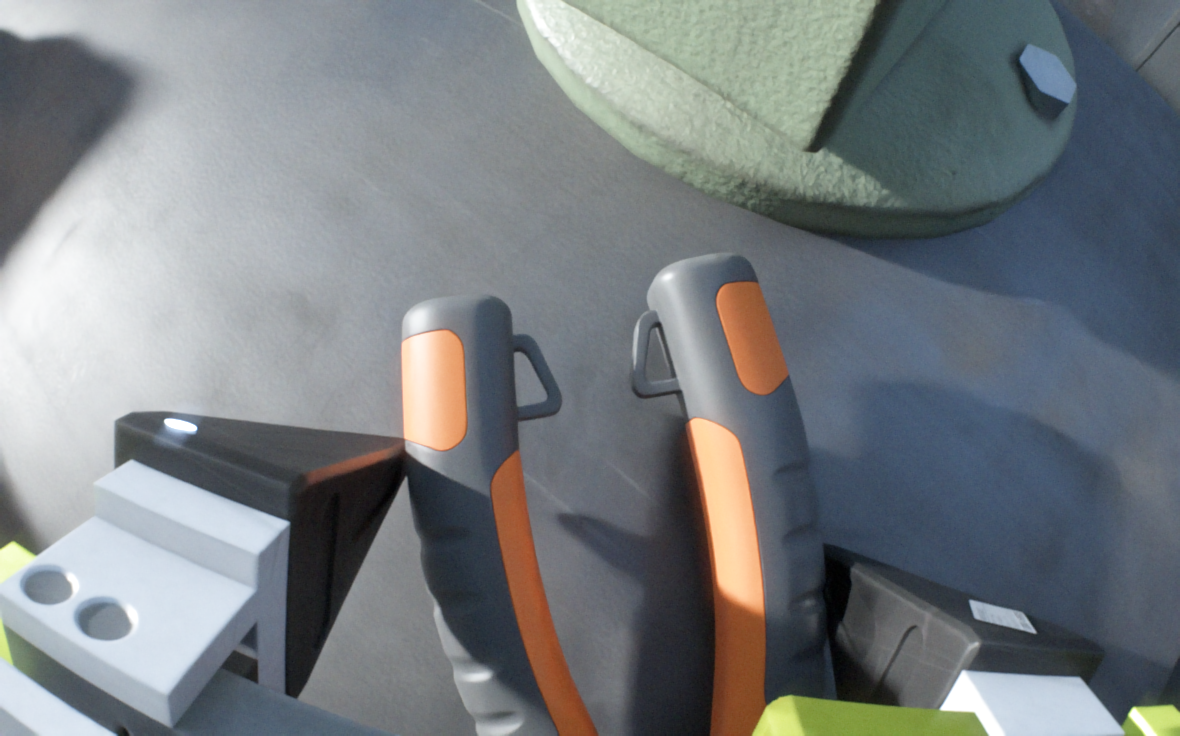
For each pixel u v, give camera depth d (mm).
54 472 133
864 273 150
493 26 165
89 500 132
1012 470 140
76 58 166
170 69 163
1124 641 130
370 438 115
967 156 139
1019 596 133
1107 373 147
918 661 83
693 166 146
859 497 138
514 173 154
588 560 134
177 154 155
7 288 145
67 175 154
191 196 152
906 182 139
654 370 143
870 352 146
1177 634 129
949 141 138
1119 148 166
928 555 135
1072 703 65
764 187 142
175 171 154
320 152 155
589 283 148
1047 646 72
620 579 133
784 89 118
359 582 131
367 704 125
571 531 135
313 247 149
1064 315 150
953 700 71
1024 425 143
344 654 127
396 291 146
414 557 133
